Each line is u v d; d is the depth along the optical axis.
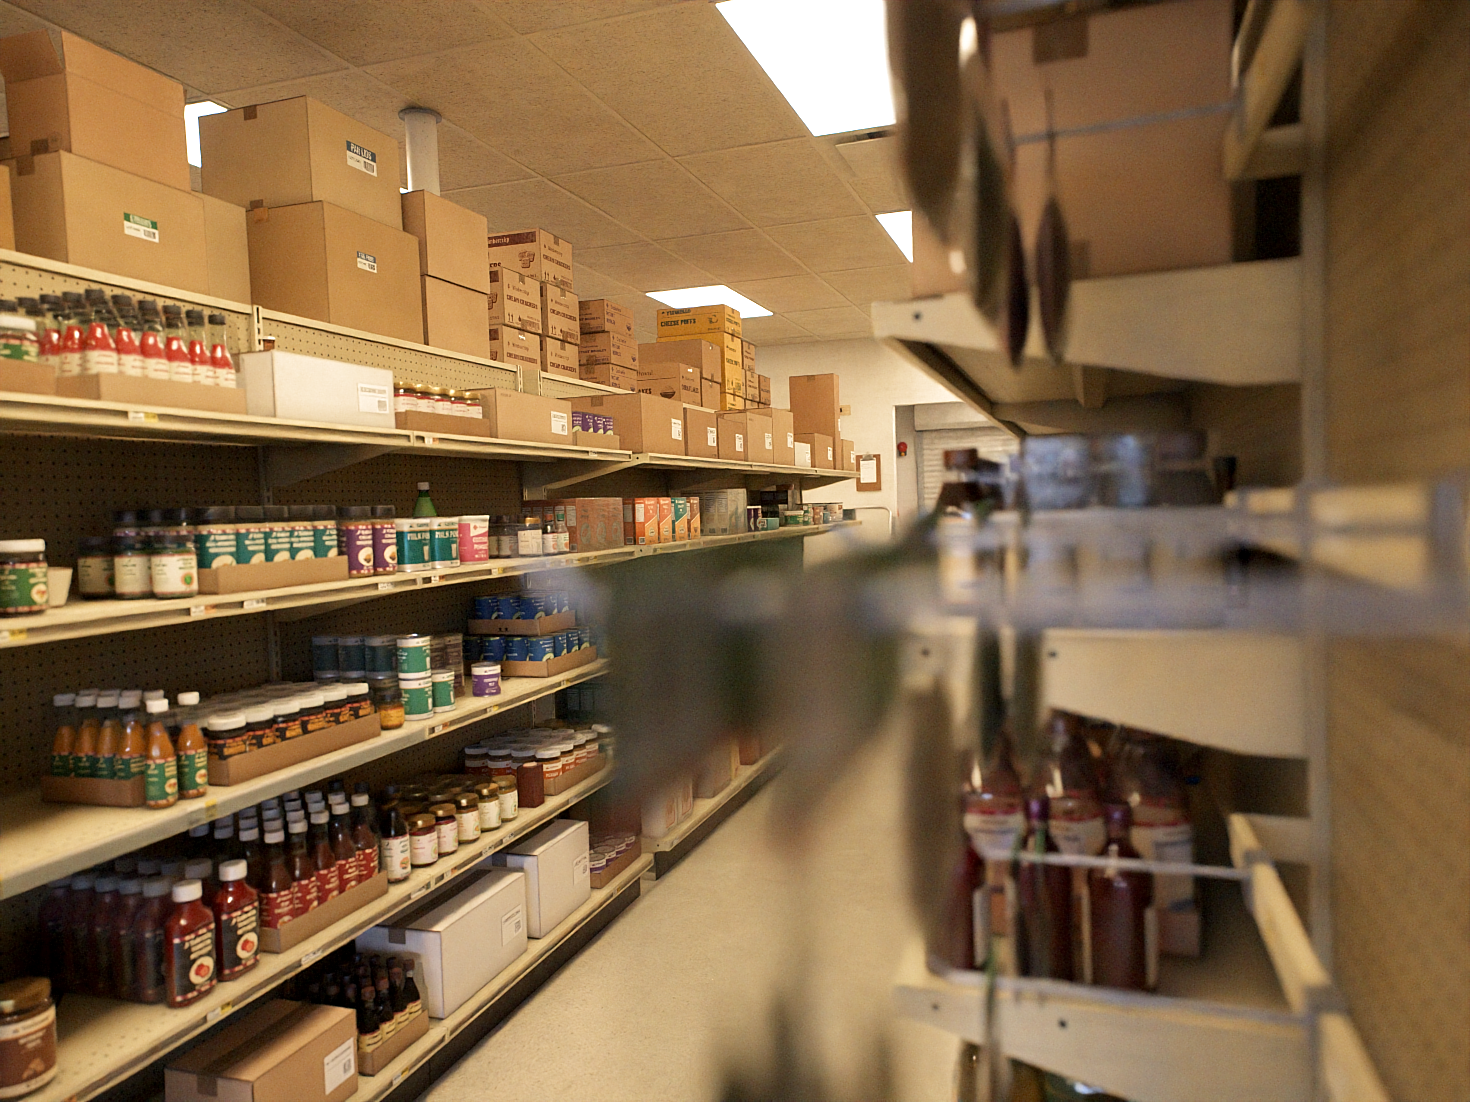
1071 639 0.985
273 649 2.558
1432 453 0.621
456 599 3.313
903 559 0.218
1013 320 0.815
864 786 0.171
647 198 4.965
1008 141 0.837
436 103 3.750
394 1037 2.328
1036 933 0.851
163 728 1.895
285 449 2.523
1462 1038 0.598
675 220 5.359
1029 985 0.652
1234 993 1.022
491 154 4.292
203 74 3.475
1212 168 0.947
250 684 2.511
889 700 0.201
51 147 2.210
